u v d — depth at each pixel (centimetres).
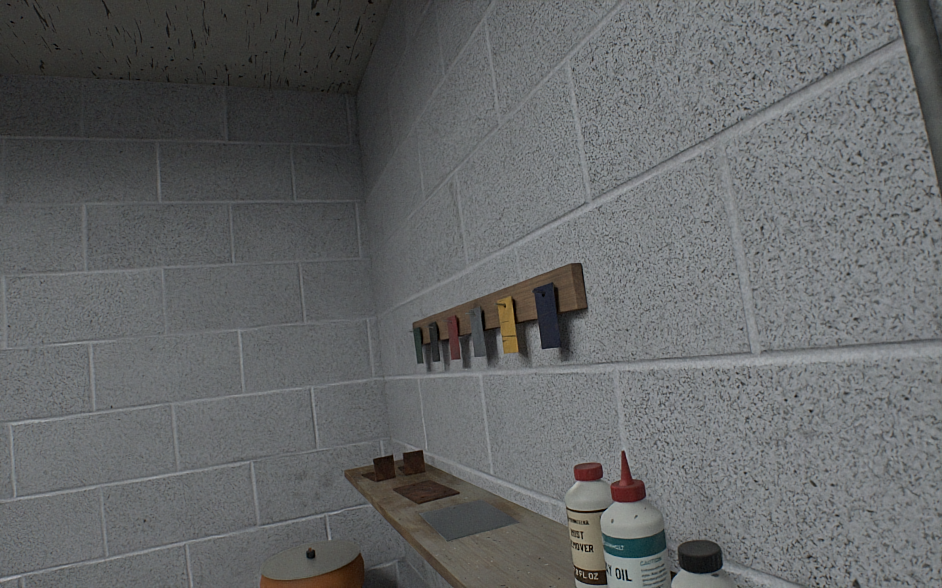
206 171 157.2
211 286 153.9
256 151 164.4
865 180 34.8
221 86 162.2
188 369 148.4
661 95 51.8
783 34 39.2
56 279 137.0
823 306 38.4
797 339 40.6
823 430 39.1
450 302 110.6
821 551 39.6
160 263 148.8
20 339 131.7
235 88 163.9
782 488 42.6
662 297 54.3
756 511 45.2
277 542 152.1
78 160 142.6
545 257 74.9
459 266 104.6
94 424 136.6
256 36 141.1
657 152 53.1
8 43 125.9
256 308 158.6
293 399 159.7
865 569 36.5
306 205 169.0
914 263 32.4
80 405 135.7
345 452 164.1
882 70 33.0
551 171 71.6
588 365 67.8
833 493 38.5
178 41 137.5
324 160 173.4
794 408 41.2
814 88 37.7
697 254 49.5
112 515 135.5
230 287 156.2
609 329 62.9
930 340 32.0
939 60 28.9
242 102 164.3
